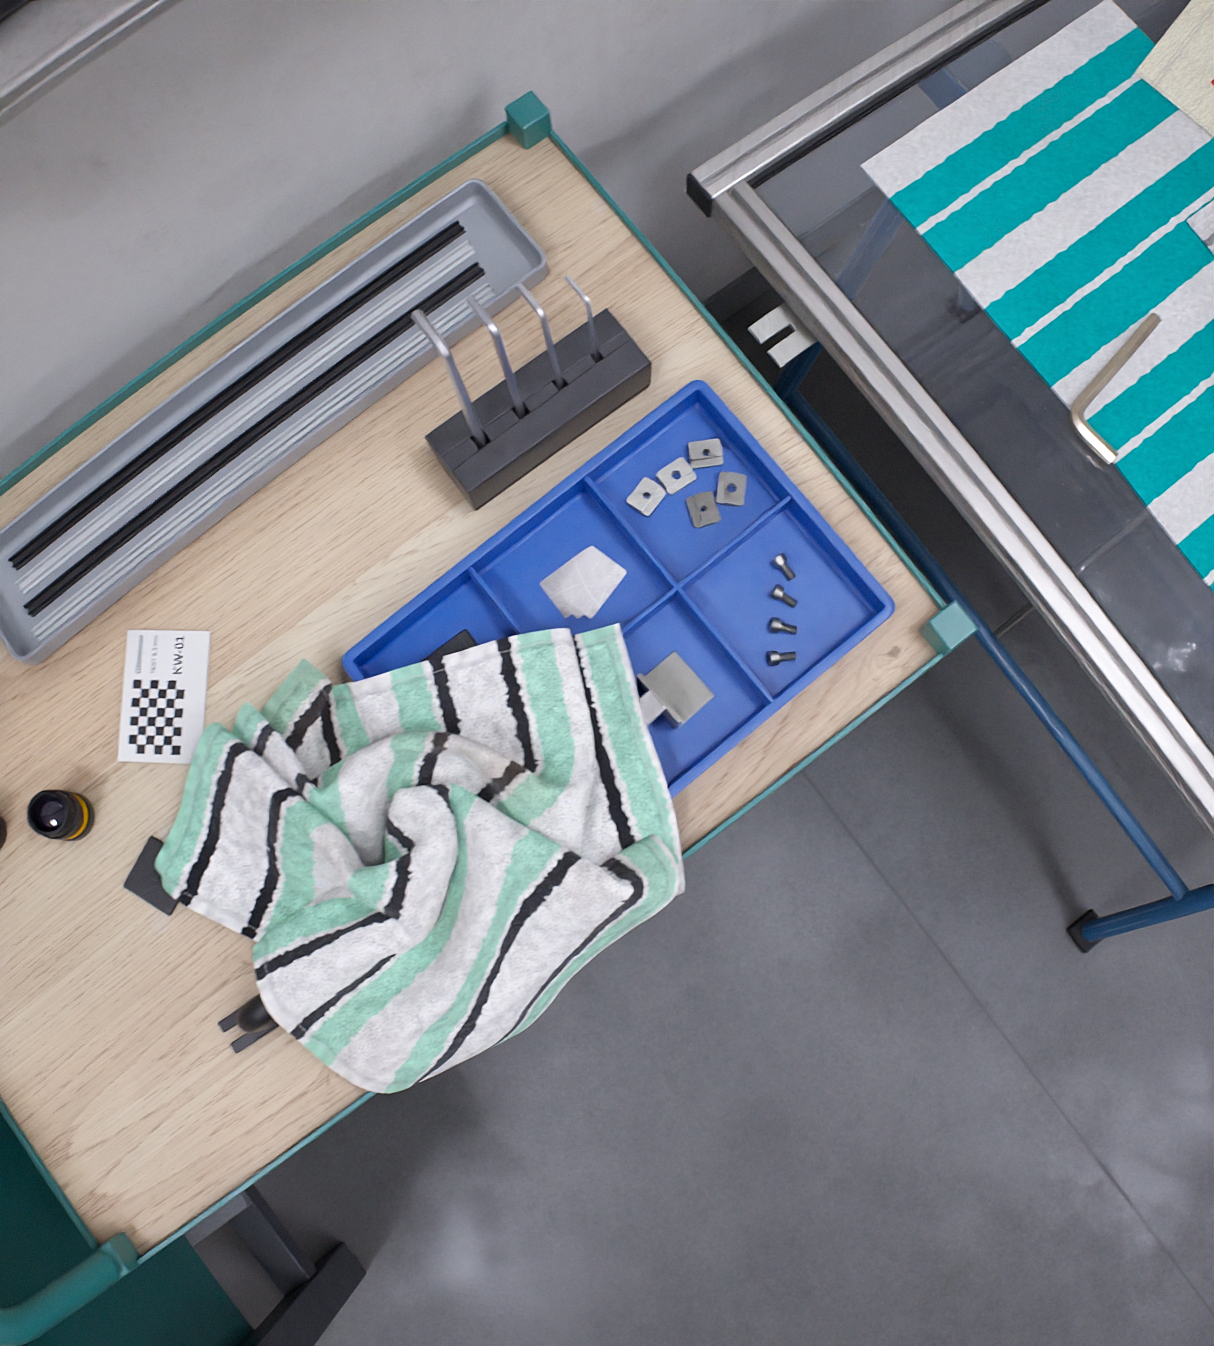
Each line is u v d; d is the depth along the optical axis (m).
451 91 0.953
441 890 0.810
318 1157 1.627
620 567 0.889
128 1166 0.826
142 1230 0.819
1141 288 0.999
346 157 0.939
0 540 0.880
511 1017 0.852
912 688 1.734
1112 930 1.596
